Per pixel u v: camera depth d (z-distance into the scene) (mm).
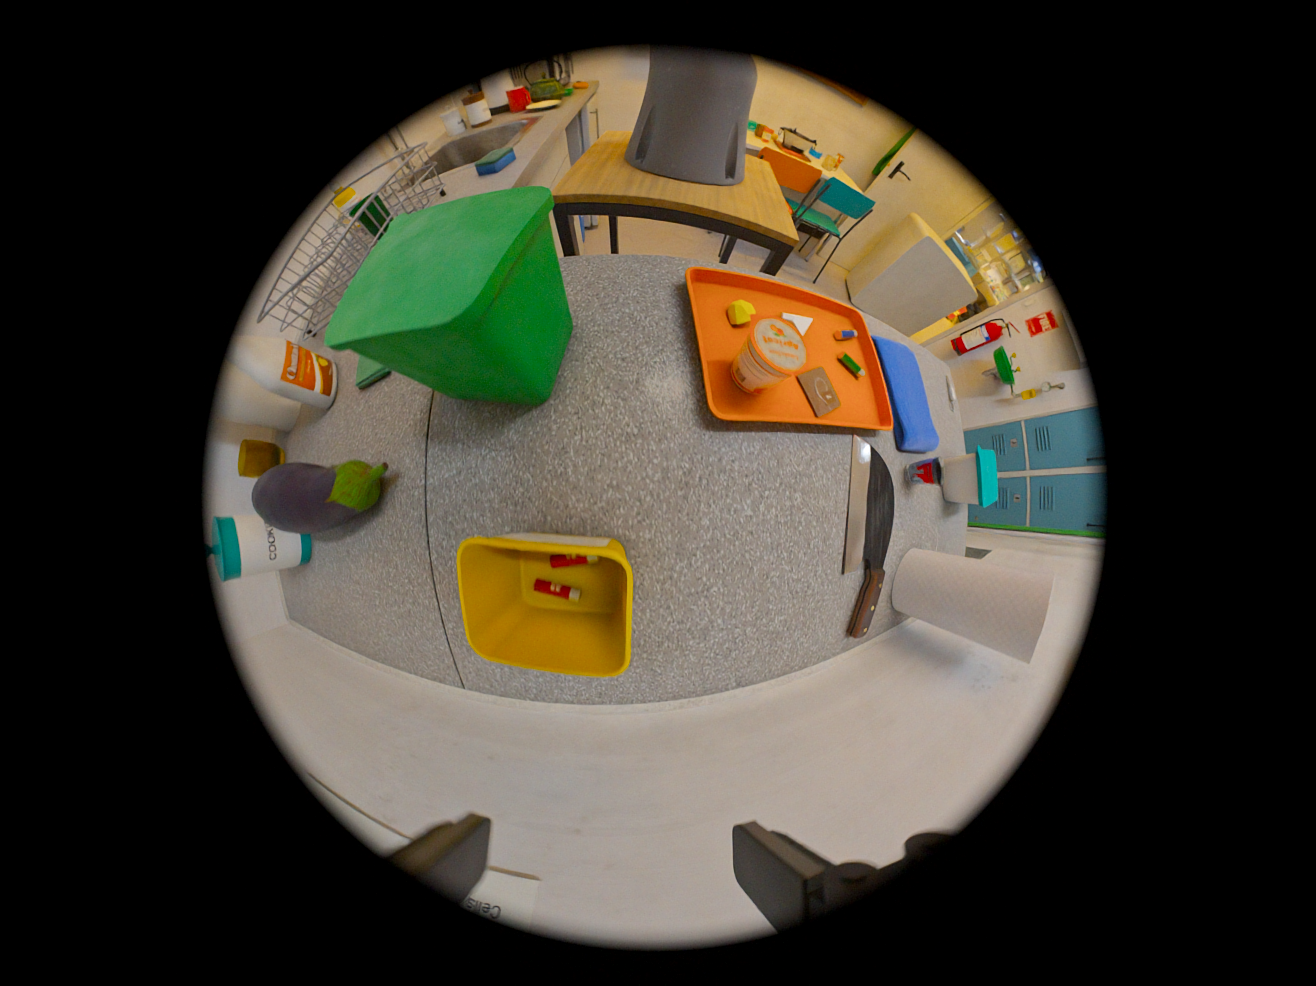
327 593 174
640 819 95
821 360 253
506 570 189
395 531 199
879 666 219
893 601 272
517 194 72
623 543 229
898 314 1146
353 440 186
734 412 239
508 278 90
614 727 202
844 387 258
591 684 226
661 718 217
